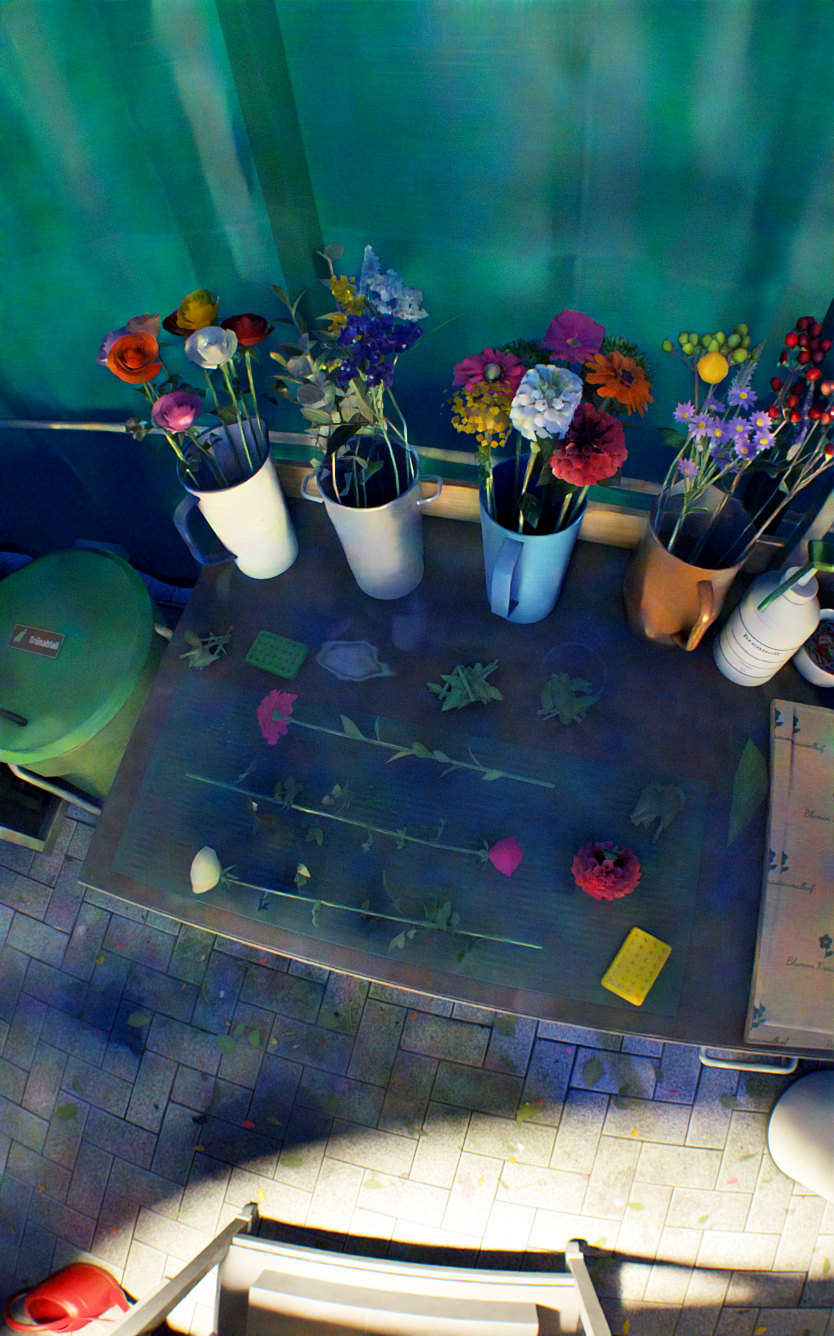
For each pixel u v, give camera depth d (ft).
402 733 2.943
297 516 3.553
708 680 2.948
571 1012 2.378
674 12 1.539
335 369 1.919
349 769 2.888
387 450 2.797
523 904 2.574
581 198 2.331
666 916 2.497
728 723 2.847
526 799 2.767
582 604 3.175
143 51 2.041
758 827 2.628
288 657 3.112
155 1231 4.204
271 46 2.005
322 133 2.345
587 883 2.410
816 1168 3.389
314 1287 3.378
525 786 2.793
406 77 1.999
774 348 2.743
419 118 2.153
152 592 7.031
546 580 2.769
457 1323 3.081
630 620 2.941
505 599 2.627
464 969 2.479
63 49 2.030
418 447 3.882
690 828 2.645
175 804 2.870
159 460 4.891
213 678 3.153
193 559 6.248
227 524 2.903
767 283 2.436
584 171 2.219
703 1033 2.283
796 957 2.317
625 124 2.014
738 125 1.808
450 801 2.791
